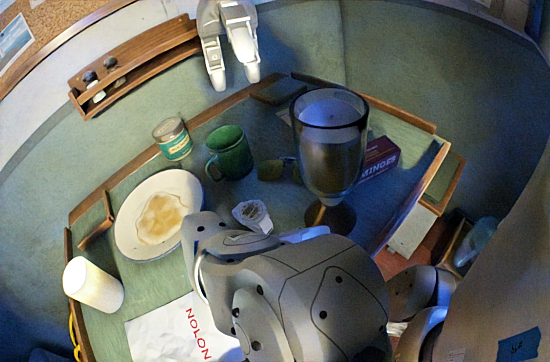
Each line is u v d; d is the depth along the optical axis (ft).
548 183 0.171
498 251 0.335
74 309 1.062
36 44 0.900
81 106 1.343
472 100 1.993
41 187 1.526
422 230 2.515
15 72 0.860
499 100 1.636
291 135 1.797
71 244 1.542
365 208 1.255
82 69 1.332
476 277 0.412
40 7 0.730
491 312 0.266
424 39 2.051
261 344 0.208
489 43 1.338
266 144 1.786
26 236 1.532
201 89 2.246
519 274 0.213
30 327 1.784
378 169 1.326
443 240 3.178
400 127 1.624
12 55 0.766
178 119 1.815
